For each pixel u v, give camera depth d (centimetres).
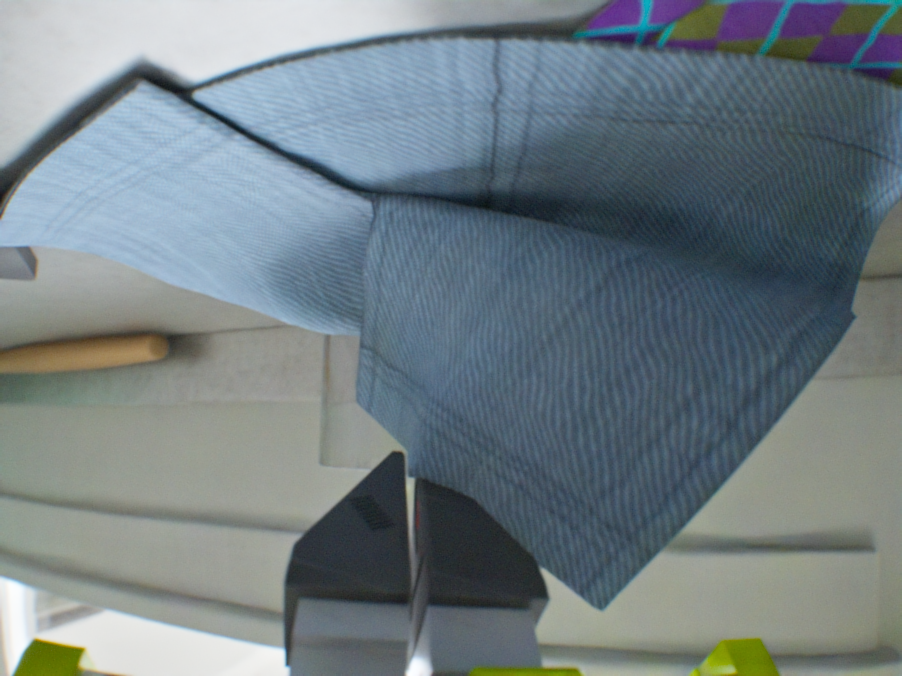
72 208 15.1
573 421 12.3
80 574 45.4
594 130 12.2
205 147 12.2
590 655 30.4
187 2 8.3
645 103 10.9
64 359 43.5
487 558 11.6
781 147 12.3
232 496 42.3
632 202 16.6
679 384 11.1
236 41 9.4
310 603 10.0
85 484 48.1
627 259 13.0
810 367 10.3
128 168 12.9
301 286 18.0
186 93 10.8
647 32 9.2
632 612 30.7
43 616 395.3
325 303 18.0
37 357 44.9
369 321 17.0
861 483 28.7
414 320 16.1
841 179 13.4
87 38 8.8
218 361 42.3
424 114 11.9
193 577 41.0
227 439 43.1
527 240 14.0
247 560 39.5
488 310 14.0
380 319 16.8
